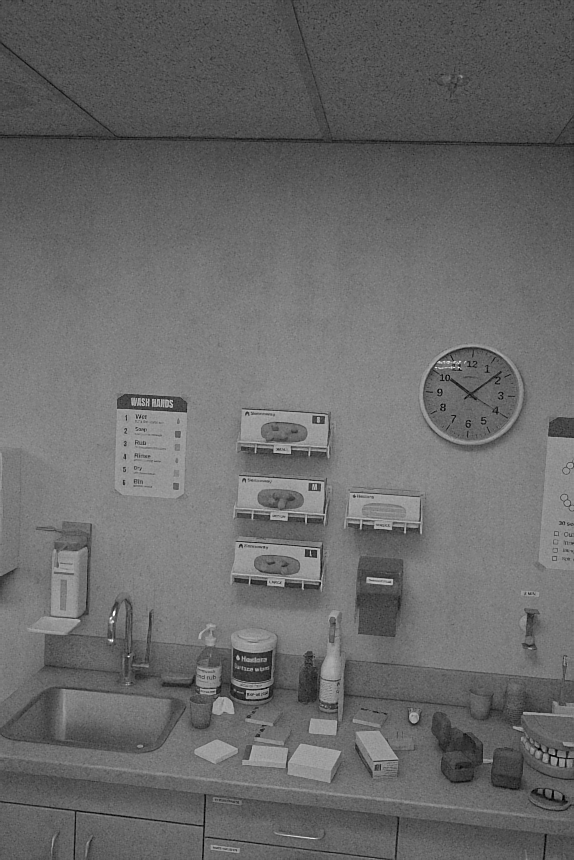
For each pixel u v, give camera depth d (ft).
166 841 6.300
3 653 8.271
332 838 6.128
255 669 7.420
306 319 7.623
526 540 7.522
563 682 7.306
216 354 7.756
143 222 7.748
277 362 7.688
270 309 7.658
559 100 6.045
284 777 6.197
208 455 7.842
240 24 4.954
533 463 7.461
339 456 7.682
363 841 6.099
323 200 7.518
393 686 7.719
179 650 7.962
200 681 7.519
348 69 5.620
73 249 7.855
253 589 7.888
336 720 7.228
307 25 4.920
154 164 7.692
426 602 7.684
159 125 7.226
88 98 6.552
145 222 7.745
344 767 6.395
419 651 7.729
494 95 6.004
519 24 4.757
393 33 4.975
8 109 6.959
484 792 6.119
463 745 6.451
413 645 7.731
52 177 7.826
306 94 6.193
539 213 7.286
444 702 7.669
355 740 6.862
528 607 7.567
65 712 7.585
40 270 7.913
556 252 7.294
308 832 6.148
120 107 6.752
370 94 6.116
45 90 6.398
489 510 7.544
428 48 5.181
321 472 7.716
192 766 6.295
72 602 7.802
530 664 7.605
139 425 7.900
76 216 7.826
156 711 7.478
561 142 7.093
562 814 5.867
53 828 6.412
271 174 7.560
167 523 7.946
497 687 7.595
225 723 7.062
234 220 7.637
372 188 7.454
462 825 5.994
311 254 7.570
